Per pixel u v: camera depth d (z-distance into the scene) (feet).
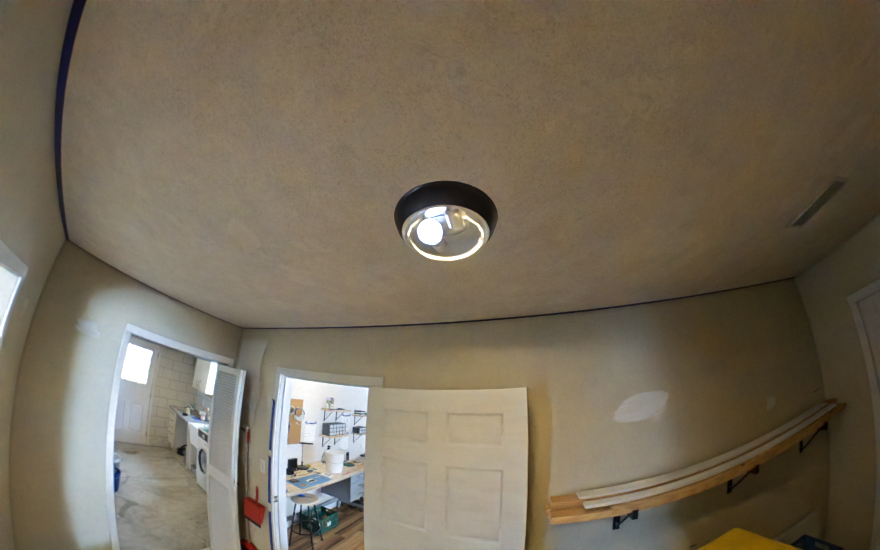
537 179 1.666
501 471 3.178
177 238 2.176
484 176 1.682
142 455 5.503
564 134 1.292
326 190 1.787
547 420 3.742
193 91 0.799
